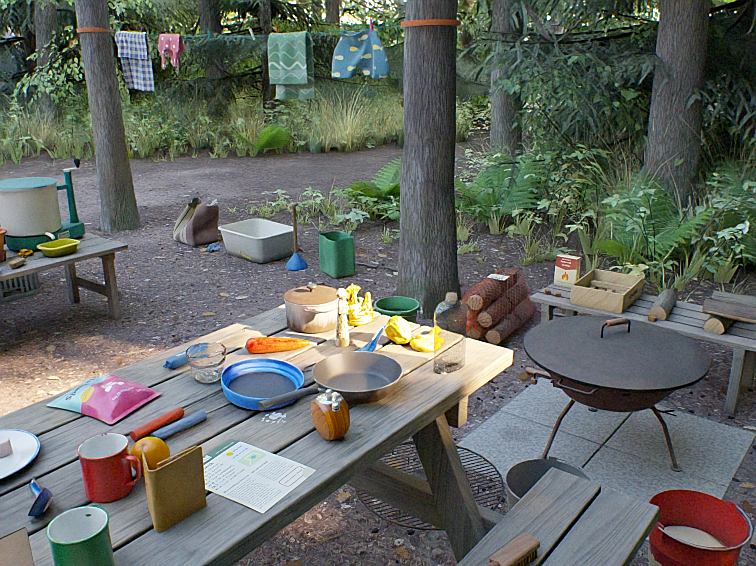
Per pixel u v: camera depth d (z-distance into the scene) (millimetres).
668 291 3247
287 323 1941
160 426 1440
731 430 2829
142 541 1123
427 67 3621
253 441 1399
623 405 2444
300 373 1608
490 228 5657
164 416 1452
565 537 1562
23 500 1225
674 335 2648
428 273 3944
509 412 2977
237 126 9535
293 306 1888
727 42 5590
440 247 3918
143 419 1483
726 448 2707
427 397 1564
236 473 1294
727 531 2009
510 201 5870
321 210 6327
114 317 4005
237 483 1265
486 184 5981
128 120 10081
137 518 1177
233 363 1612
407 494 1830
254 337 1885
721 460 2631
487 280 3914
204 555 1091
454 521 1697
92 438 1247
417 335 1848
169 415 1459
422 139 3737
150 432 1422
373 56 3950
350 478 1336
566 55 5434
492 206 5634
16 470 1281
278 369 1651
